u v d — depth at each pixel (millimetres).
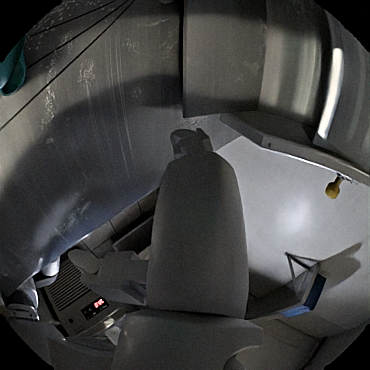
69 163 143
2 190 85
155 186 268
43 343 74
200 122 270
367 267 411
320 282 627
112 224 1340
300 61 159
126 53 123
